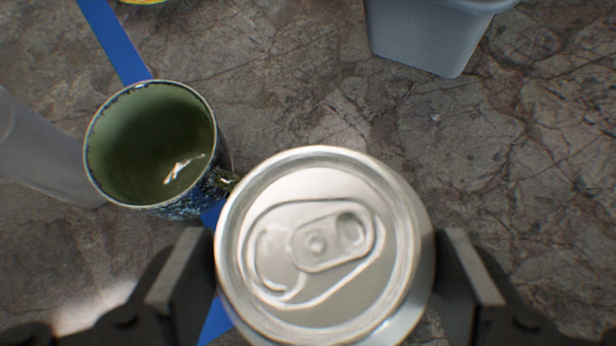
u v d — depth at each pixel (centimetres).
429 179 37.7
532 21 41.2
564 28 40.7
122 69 43.9
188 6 45.5
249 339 12.9
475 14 28.2
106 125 32.5
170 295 10.3
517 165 37.3
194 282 11.6
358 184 12.9
